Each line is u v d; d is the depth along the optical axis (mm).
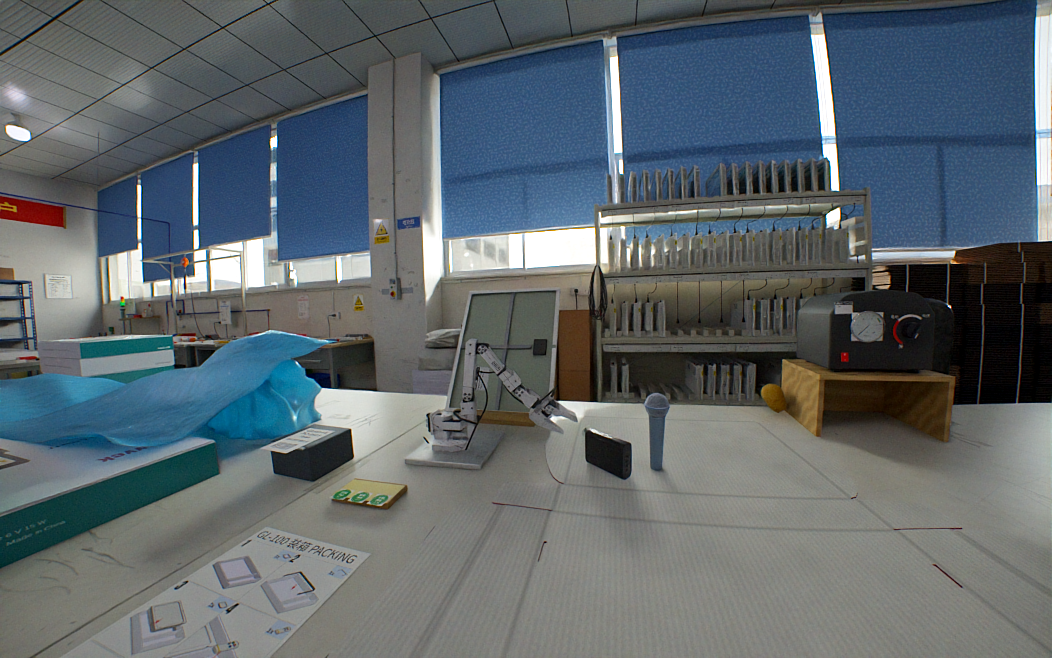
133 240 4462
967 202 2075
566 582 350
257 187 3694
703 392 2276
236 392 699
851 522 403
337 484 571
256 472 604
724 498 495
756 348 2003
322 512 484
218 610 293
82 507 384
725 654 253
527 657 264
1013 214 1990
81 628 254
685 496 509
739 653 252
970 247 2090
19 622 258
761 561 358
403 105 2881
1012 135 1953
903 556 328
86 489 390
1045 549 300
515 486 562
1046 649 213
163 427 582
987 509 381
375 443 763
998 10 1912
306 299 3651
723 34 2429
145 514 440
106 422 621
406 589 340
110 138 3466
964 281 1771
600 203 2757
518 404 927
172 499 489
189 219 4058
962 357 1798
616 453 573
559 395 2416
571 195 2811
